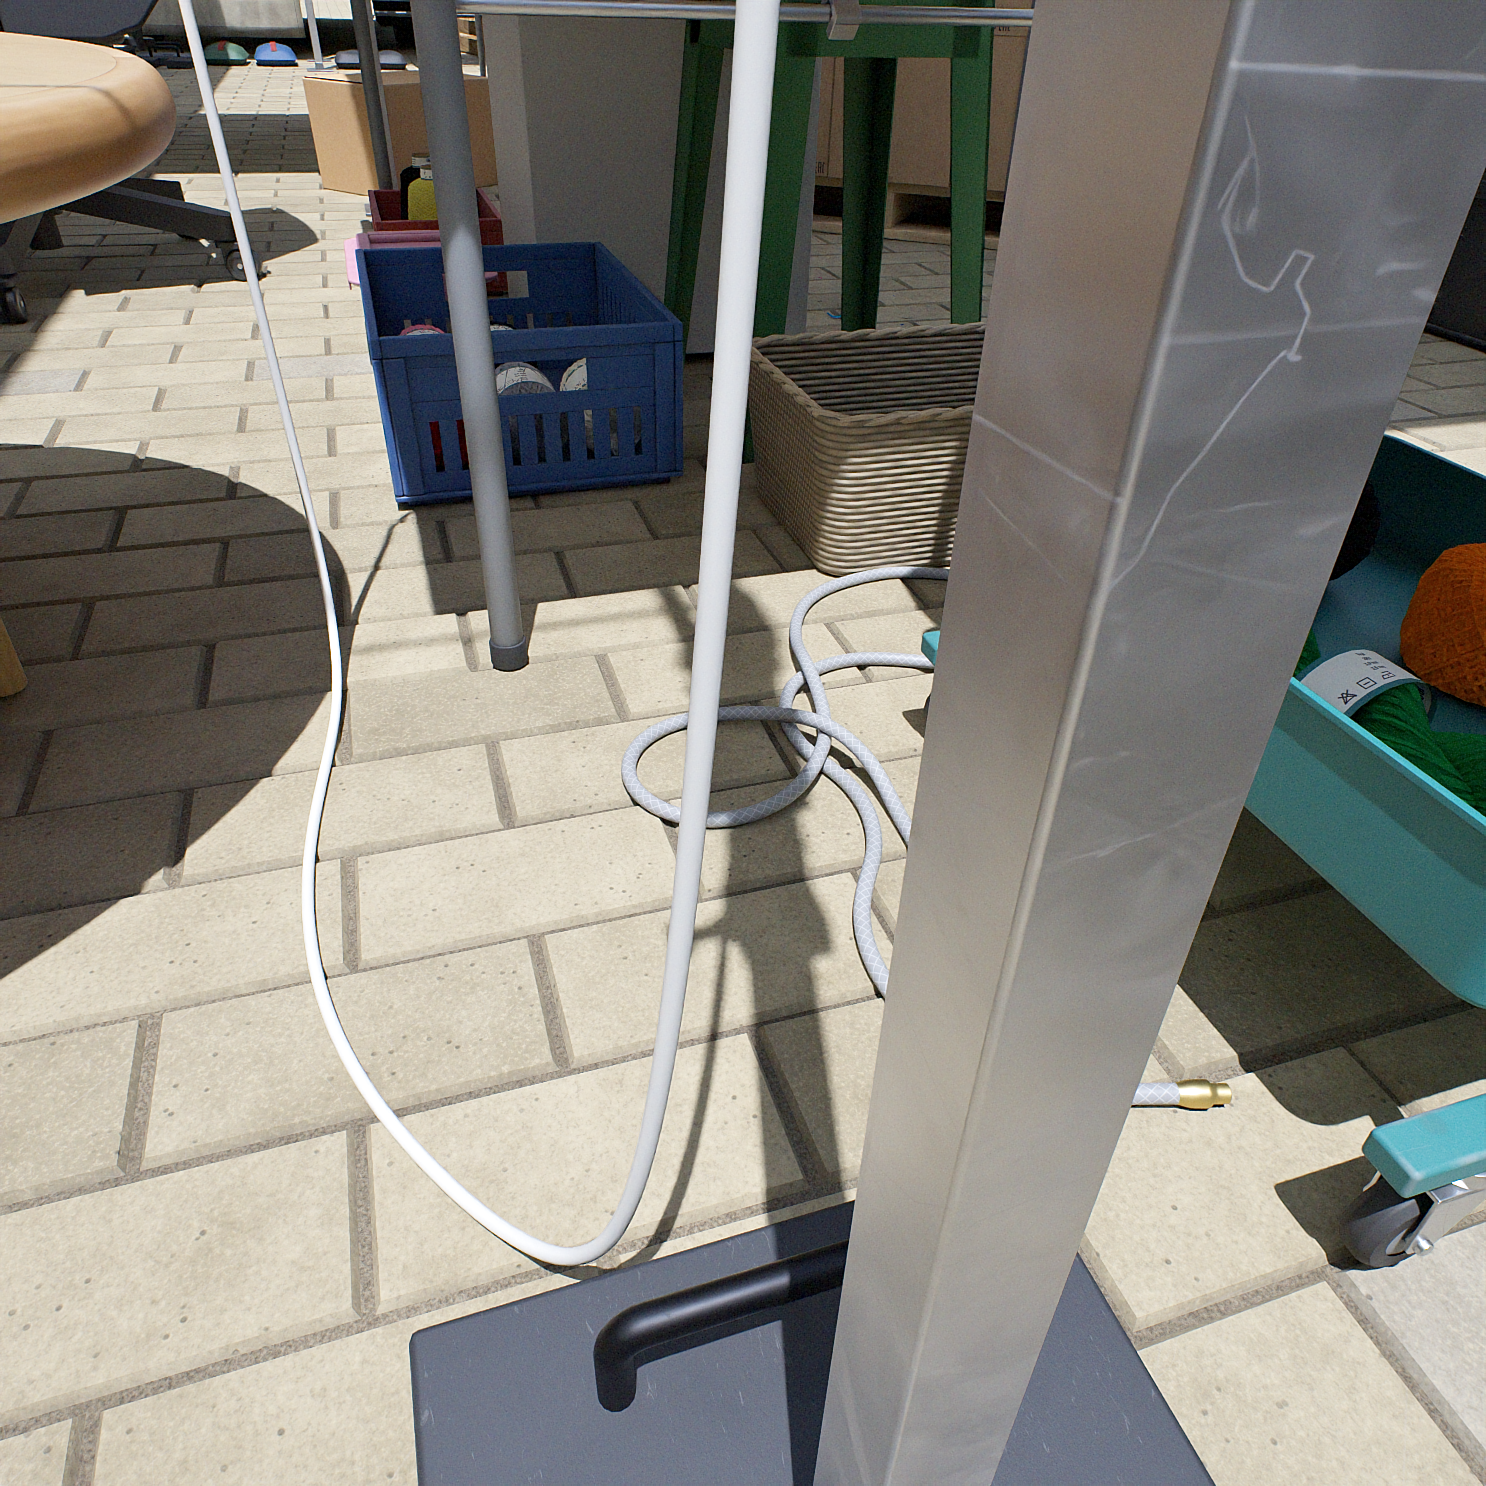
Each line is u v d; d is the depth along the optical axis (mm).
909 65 2112
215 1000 584
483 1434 376
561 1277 460
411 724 791
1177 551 112
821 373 1120
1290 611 123
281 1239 471
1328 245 97
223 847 676
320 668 850
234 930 619
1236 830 719
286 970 596
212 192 2519
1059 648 121
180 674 838
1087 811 131
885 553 995
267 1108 524
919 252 2213
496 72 1470
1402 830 432
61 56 661
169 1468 399
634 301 1217
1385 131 93
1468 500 691
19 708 794
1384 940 640
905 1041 185
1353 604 688
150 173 2731
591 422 1144
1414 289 103
